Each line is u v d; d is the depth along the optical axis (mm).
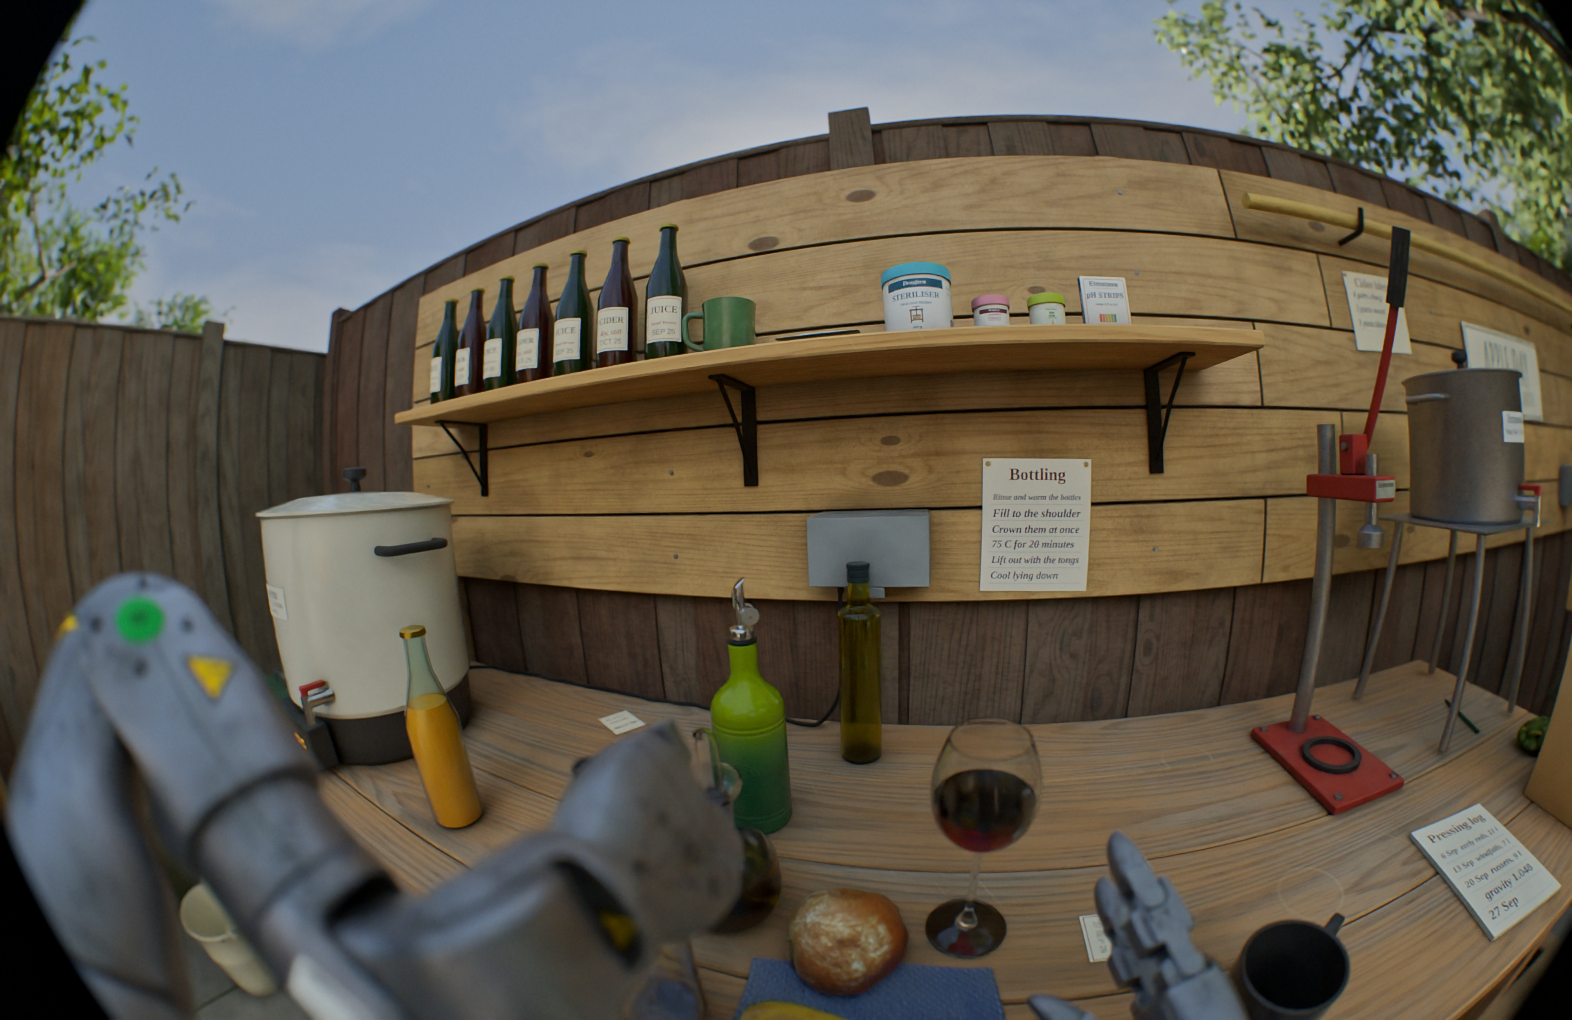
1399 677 448
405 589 553
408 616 553
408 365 1107
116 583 54
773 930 336
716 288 812
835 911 300
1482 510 252
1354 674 587
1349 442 374
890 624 810
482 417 870
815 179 762
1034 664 760
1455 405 287
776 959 302
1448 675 367
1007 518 714
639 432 871
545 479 918
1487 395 235
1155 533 659
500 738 642
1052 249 677
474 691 800
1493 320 370
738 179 854
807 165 815
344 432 1222
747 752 468
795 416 788
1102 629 736
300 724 418
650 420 852
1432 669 394
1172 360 558
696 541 840
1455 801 167
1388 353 309
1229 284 601
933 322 594
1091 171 648
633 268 851
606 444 877
